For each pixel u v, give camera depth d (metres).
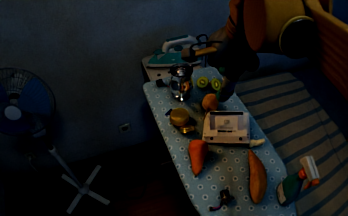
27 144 1.391
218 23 1.284
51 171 1.669
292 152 1.177
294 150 1.184
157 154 1.828
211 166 0.784
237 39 0.368
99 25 1.047
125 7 1.031
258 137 0.856
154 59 1.136
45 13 0.887
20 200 1.499
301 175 0.553
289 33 0.204
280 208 0.658
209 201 0.699
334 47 0.165
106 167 1.752
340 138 1.243
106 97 1.382
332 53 0.170
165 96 1.012
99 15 1.010
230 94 0.442
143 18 1.109
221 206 0.682
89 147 1.646
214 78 1.015
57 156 1.222
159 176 1.700
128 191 1.618
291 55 0.225
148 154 1.830
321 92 1.635
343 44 0.150
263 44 0.224
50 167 1.649
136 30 1.143
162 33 1.211
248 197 0.698
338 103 1.546
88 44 1.096
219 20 1.271
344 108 1.511
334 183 1.010
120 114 1.525
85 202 1.546
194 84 1.058
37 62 1.040
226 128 0.848
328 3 0.204
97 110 1.427
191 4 1.140
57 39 1.006
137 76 1.357
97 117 1.468
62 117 1.356
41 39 0.967
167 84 1.062
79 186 1.524
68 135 1.483
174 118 0.875
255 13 0.231
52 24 0.941
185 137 0.869
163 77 1.129
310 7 0.194
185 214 1.494
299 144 1.206
